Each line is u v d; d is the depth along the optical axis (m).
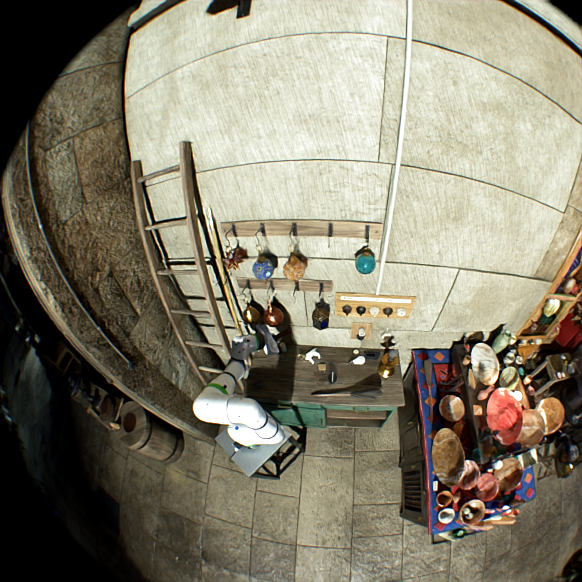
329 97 0.631
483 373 1.349
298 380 1.498
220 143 0.738
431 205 0.937
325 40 0.441
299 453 1.685
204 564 0.698
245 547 0.999
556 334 1.938
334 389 1.460
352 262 1.179
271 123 0.700
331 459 1.767
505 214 0.912
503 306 1.348
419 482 1.195
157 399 1.075
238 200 0.942
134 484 1.095
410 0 0.236
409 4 0.257
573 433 1.452
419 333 1.575
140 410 1.296
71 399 1.413
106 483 0.890
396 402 1.398
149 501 1.029
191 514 1.112
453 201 0.909
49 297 0.338
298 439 1.892
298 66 0.526
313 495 1.499
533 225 0.922
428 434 1.207
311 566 0.942
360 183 0.892
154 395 1.052
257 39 0.407
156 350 1.132
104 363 0.677
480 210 0.921
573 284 1.213
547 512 0.916
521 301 1.305
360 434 1.957
